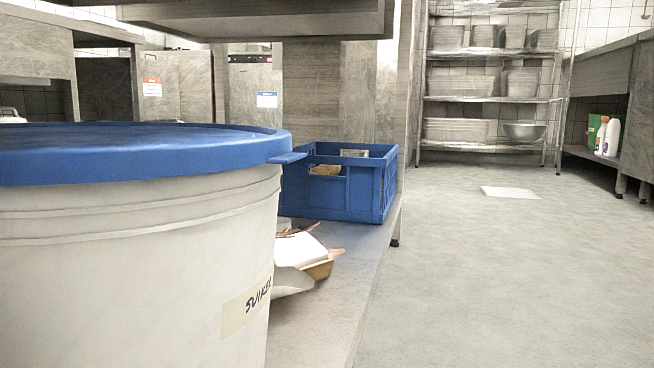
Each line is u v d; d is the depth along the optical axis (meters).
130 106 2.801
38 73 1.967
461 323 0.953
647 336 0.913
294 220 1.058
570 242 1.548
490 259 1.359
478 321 0.963
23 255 0.200
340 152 1.543
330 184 1.044
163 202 0.220
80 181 0.192
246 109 3.345
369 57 1.667
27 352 0.214
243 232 0.272
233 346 0.286
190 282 0.243
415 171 3.170
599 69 2.651
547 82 3.448
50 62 2.025
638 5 3.197
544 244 1.520
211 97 3.289
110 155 0.195
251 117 3.347
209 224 0.245
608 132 2.612
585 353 0.845
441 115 3.706
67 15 2.896
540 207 2.089
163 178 0.218
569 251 1.450
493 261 1.342
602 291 1.135
